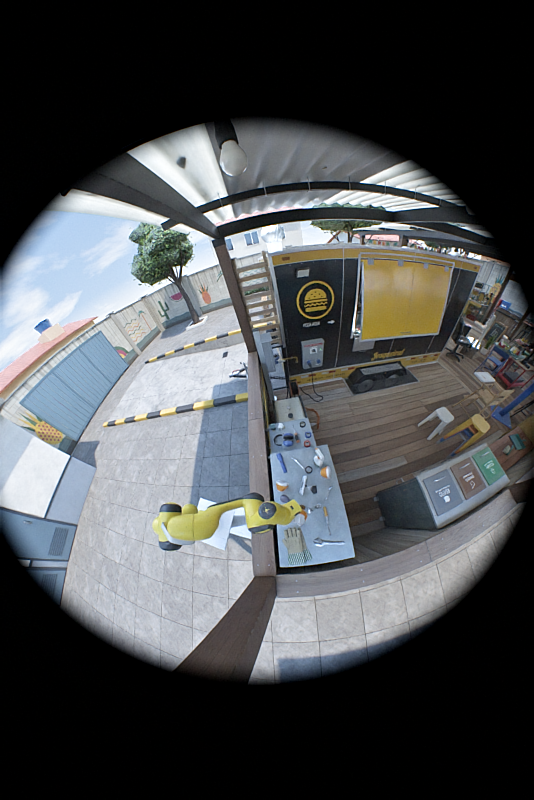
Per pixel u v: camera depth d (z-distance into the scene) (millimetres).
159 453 2719
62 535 1382
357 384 2728
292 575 646
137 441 3075
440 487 711
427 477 810
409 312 1670
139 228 3563
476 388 1756
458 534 430
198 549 1514
